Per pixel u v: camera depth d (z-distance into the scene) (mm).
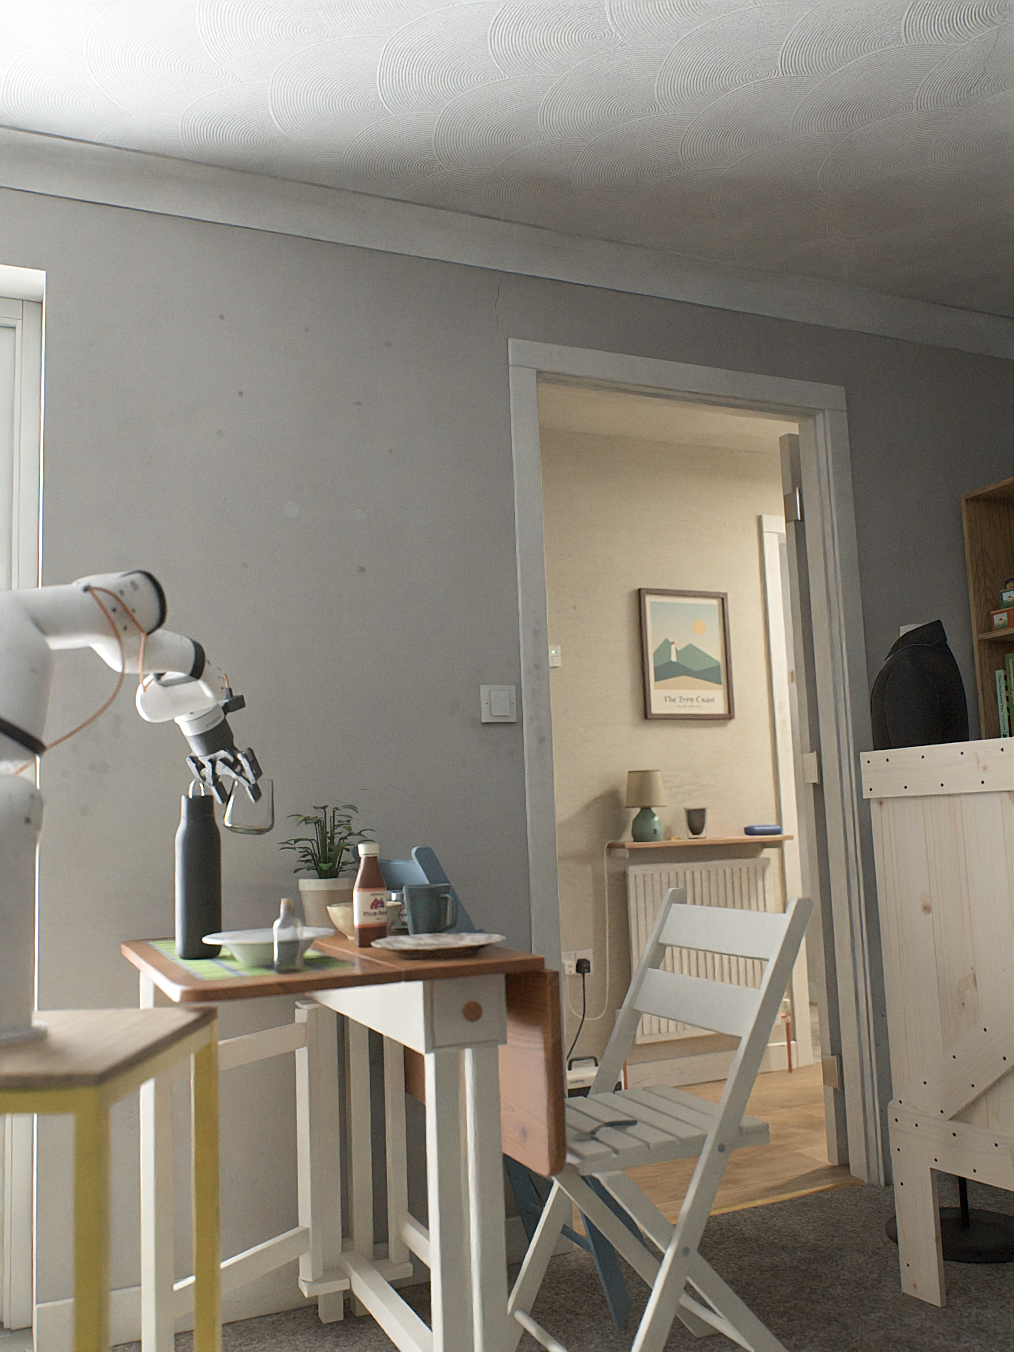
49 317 2333
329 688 2471
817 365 3134
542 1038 1720
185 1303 1880
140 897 2264
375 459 2580
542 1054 1719
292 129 2315
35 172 2344
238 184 2480
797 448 3279
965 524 3238
